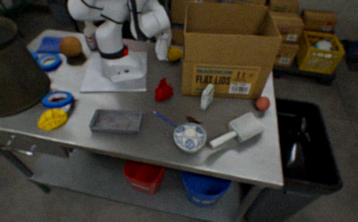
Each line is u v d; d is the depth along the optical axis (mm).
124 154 862
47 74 1140
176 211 1337
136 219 1540
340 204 1625
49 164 1522
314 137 1258
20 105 970
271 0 2427
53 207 1579
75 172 1488
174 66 1216
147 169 1504
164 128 941
